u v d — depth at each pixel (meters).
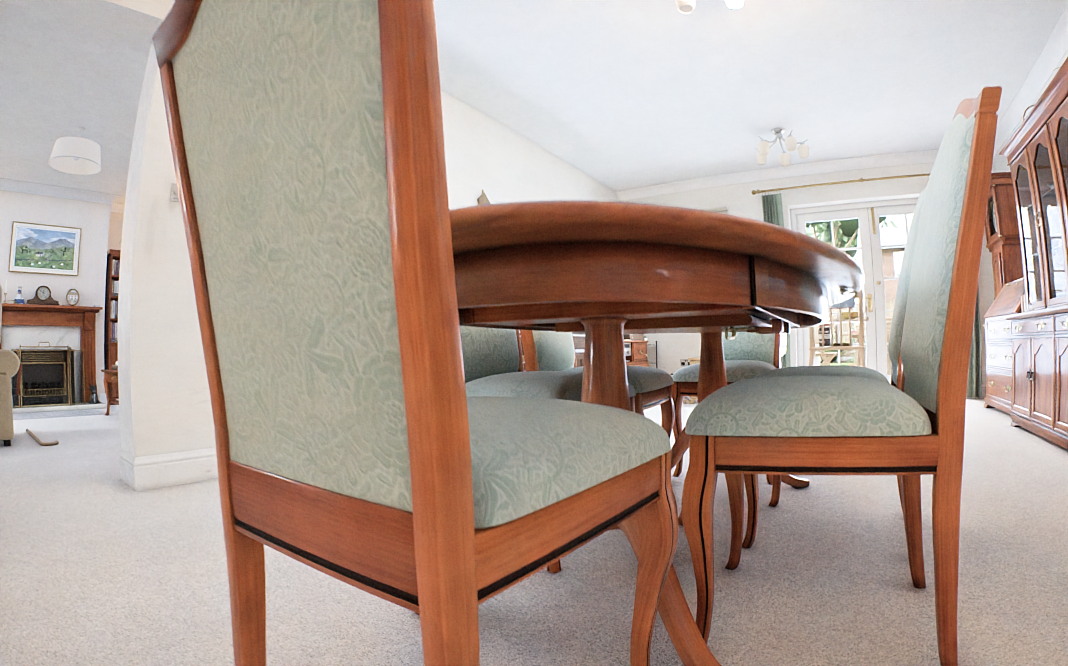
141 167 1.815
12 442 2.405
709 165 5.096
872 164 4.564
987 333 3.403
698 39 2.829
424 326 0.353
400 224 0.348
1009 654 0.623
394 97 0.330
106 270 5.083
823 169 4.842
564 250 0.660
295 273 0.430
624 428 0.645
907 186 4.388
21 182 3.882
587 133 4.340
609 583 1.175
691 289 0.691
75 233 4.500
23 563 0.950
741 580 1.134
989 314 3.334
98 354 4.768
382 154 0.355
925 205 0.889
